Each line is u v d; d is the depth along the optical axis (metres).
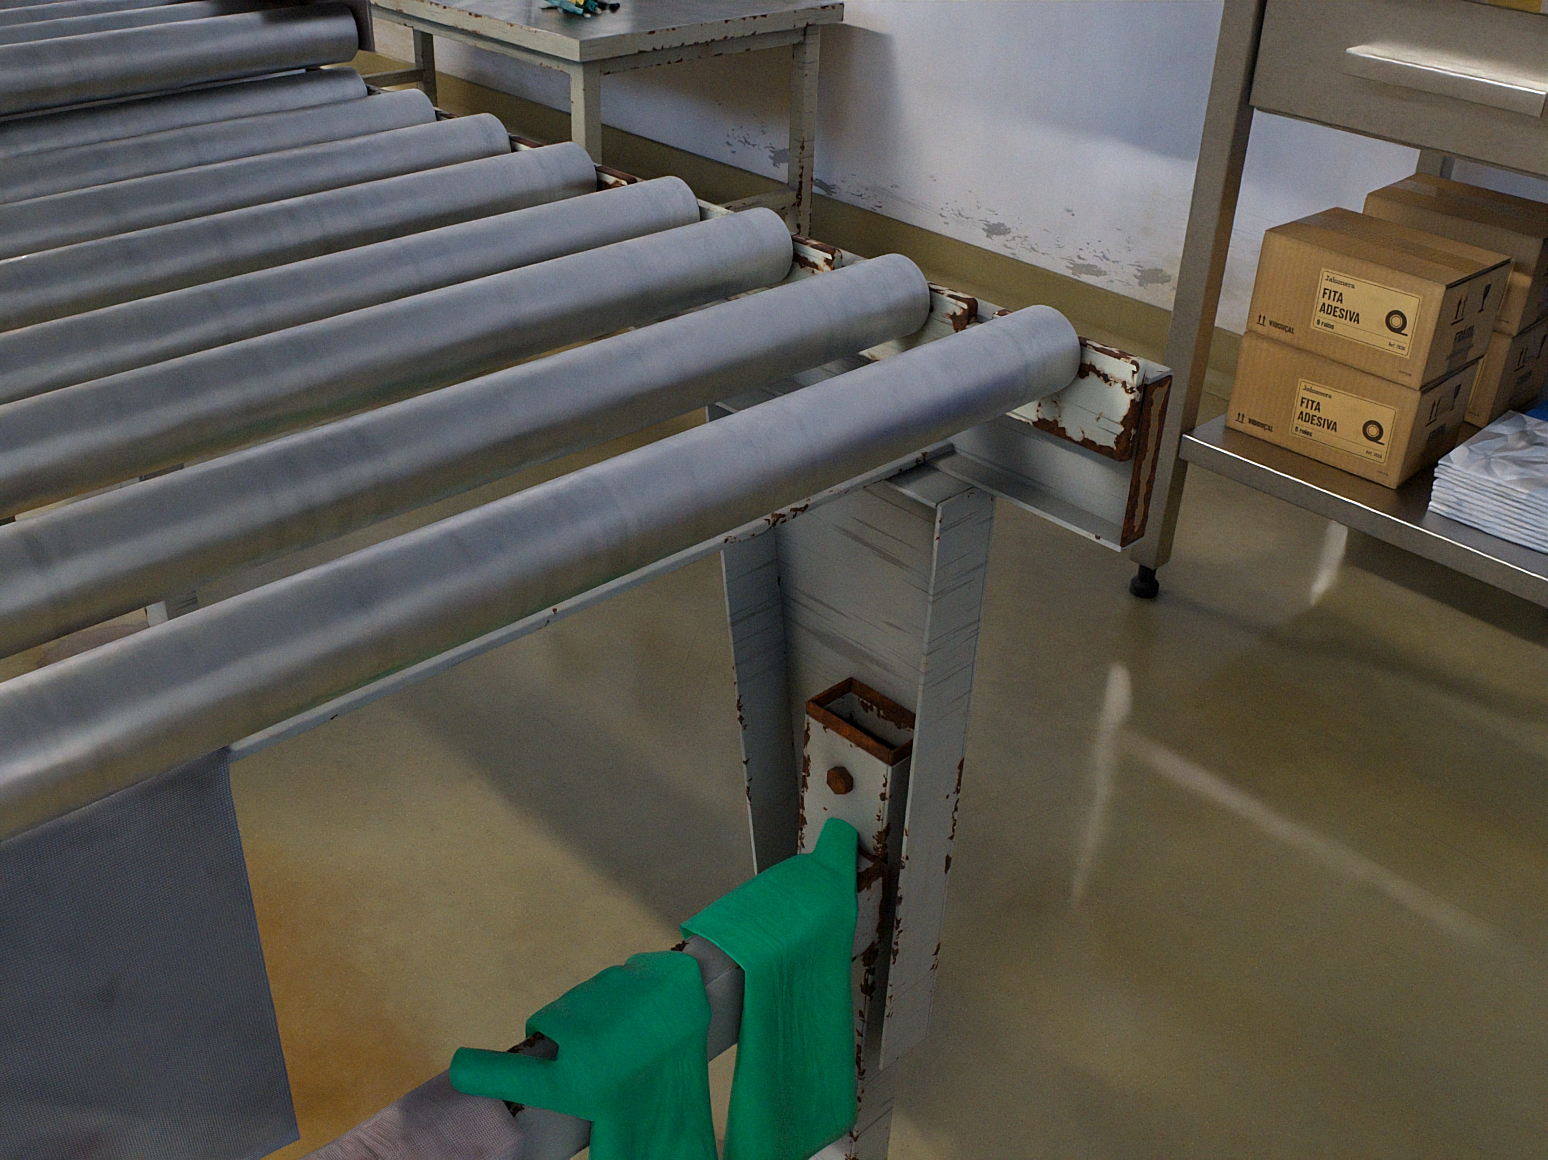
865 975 0.932
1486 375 1.807
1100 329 2.631
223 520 0.505
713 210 0.824
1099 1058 1.267
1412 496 1.669
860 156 2.905
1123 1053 1.272
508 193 0.841
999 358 0.636
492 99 3.703
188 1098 0.591
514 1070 0.715
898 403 0.597
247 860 1.440
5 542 0.468
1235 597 1.923
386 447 0.545
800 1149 0.891
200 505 0.502
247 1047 0.605
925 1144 1.186
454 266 0.728
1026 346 0.648
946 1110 1.216
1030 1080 1.245
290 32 0.982
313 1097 1.203
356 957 1.337
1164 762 1.622
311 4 1.058
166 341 0.640
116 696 0.408
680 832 1.498
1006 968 1.354
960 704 0.834
